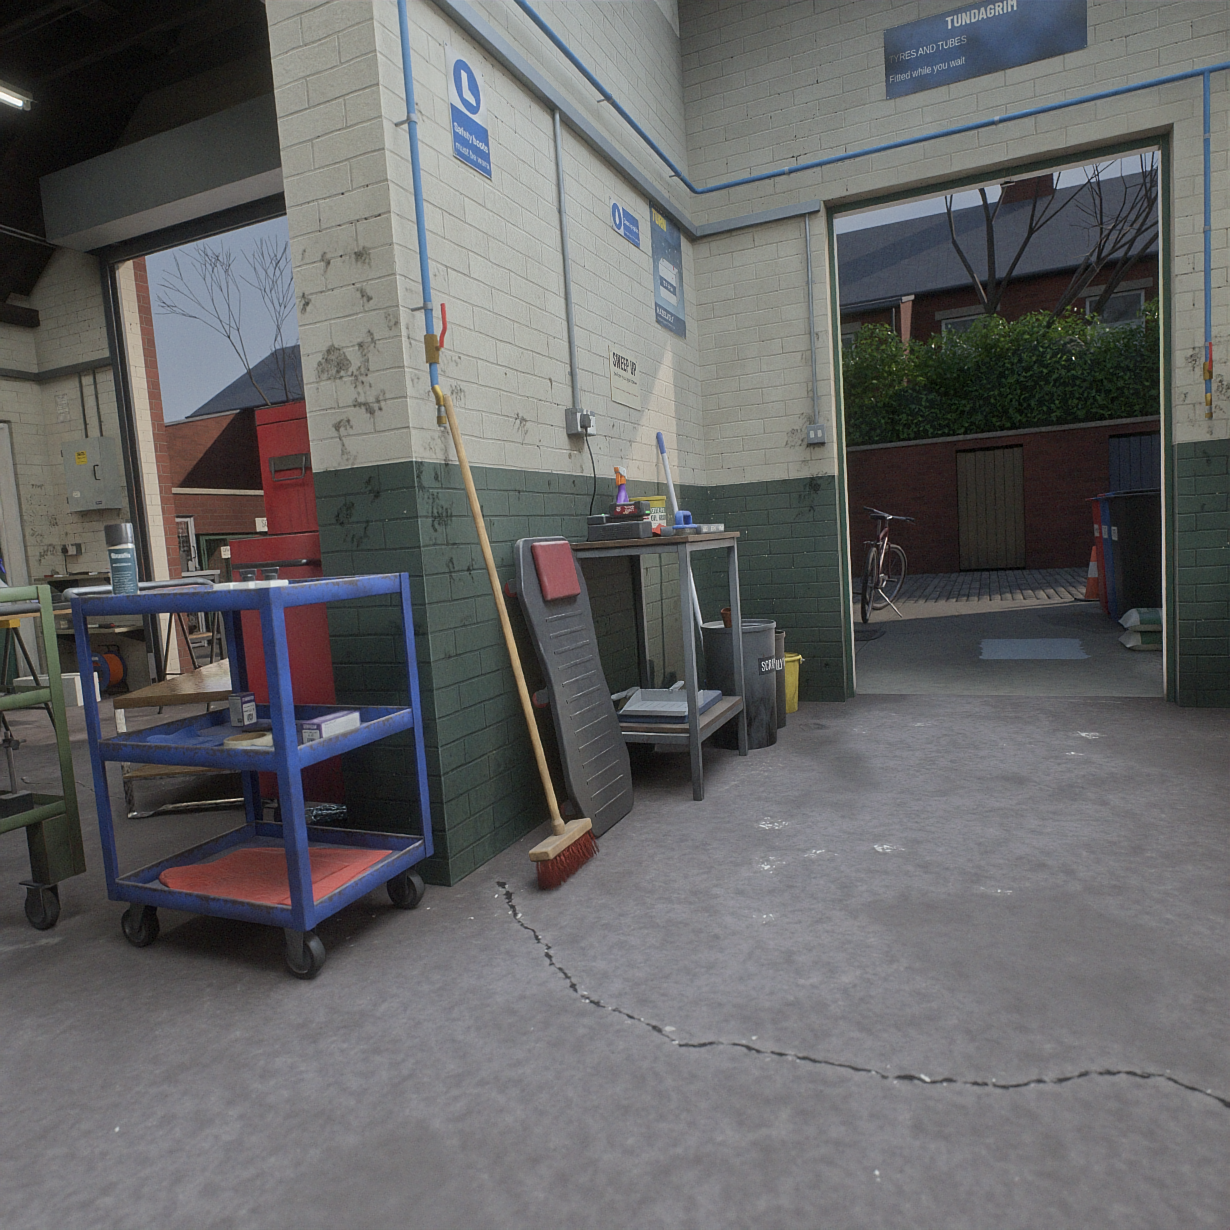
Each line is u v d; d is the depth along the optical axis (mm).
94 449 6004
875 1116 1272
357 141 2104
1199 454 3509
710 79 4136
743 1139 1243
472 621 2368
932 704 4019
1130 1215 1064
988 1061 1381
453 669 2279
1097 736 3268
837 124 3928
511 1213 1136
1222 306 3424
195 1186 1225
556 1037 1531
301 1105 1390
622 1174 1191
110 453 6062
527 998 1669
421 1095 1395
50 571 6393
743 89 4079
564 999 1657
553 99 2827
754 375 4209
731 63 4088
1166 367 3605
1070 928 1797
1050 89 3578
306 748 1762
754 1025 1526
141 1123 1373
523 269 2684
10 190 5588
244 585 1766
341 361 2198
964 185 3835
